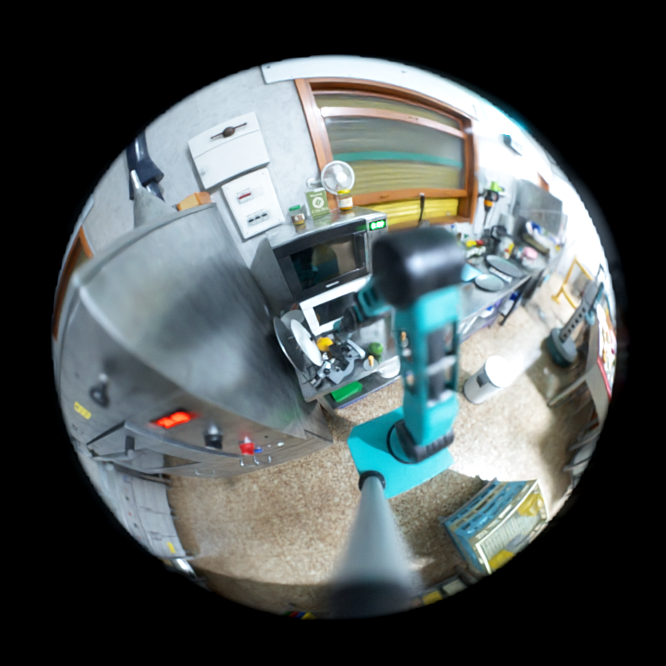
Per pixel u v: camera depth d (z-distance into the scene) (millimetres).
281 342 642
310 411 944
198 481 1146
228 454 494
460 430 1124
